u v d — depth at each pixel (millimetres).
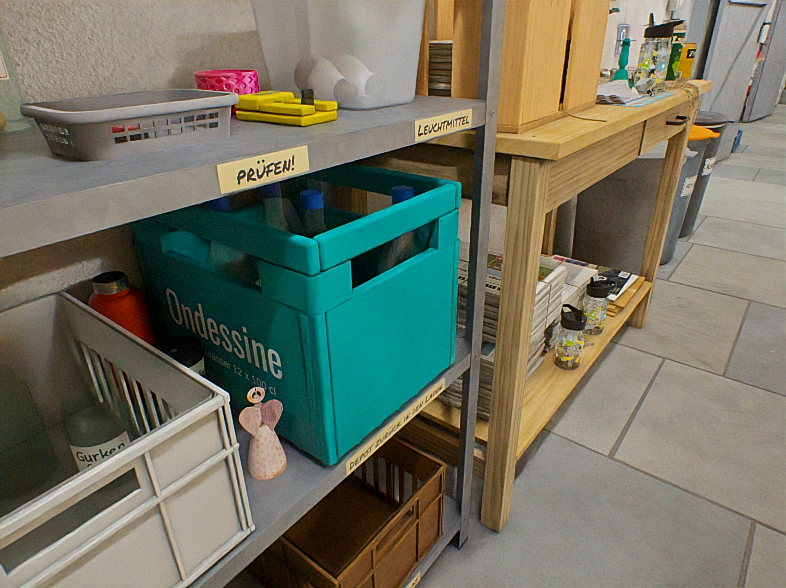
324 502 1139
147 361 586
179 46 801
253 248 596
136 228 767
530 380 1381
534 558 1135
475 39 828
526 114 851
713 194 3558
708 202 3399
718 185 3757
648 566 1114
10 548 570
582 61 998
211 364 775
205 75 635
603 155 1068
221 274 672
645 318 1989
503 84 828
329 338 599
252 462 665
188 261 712
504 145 833
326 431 644
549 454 1411
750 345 1877
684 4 3604
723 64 3778
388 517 1101
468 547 1161
